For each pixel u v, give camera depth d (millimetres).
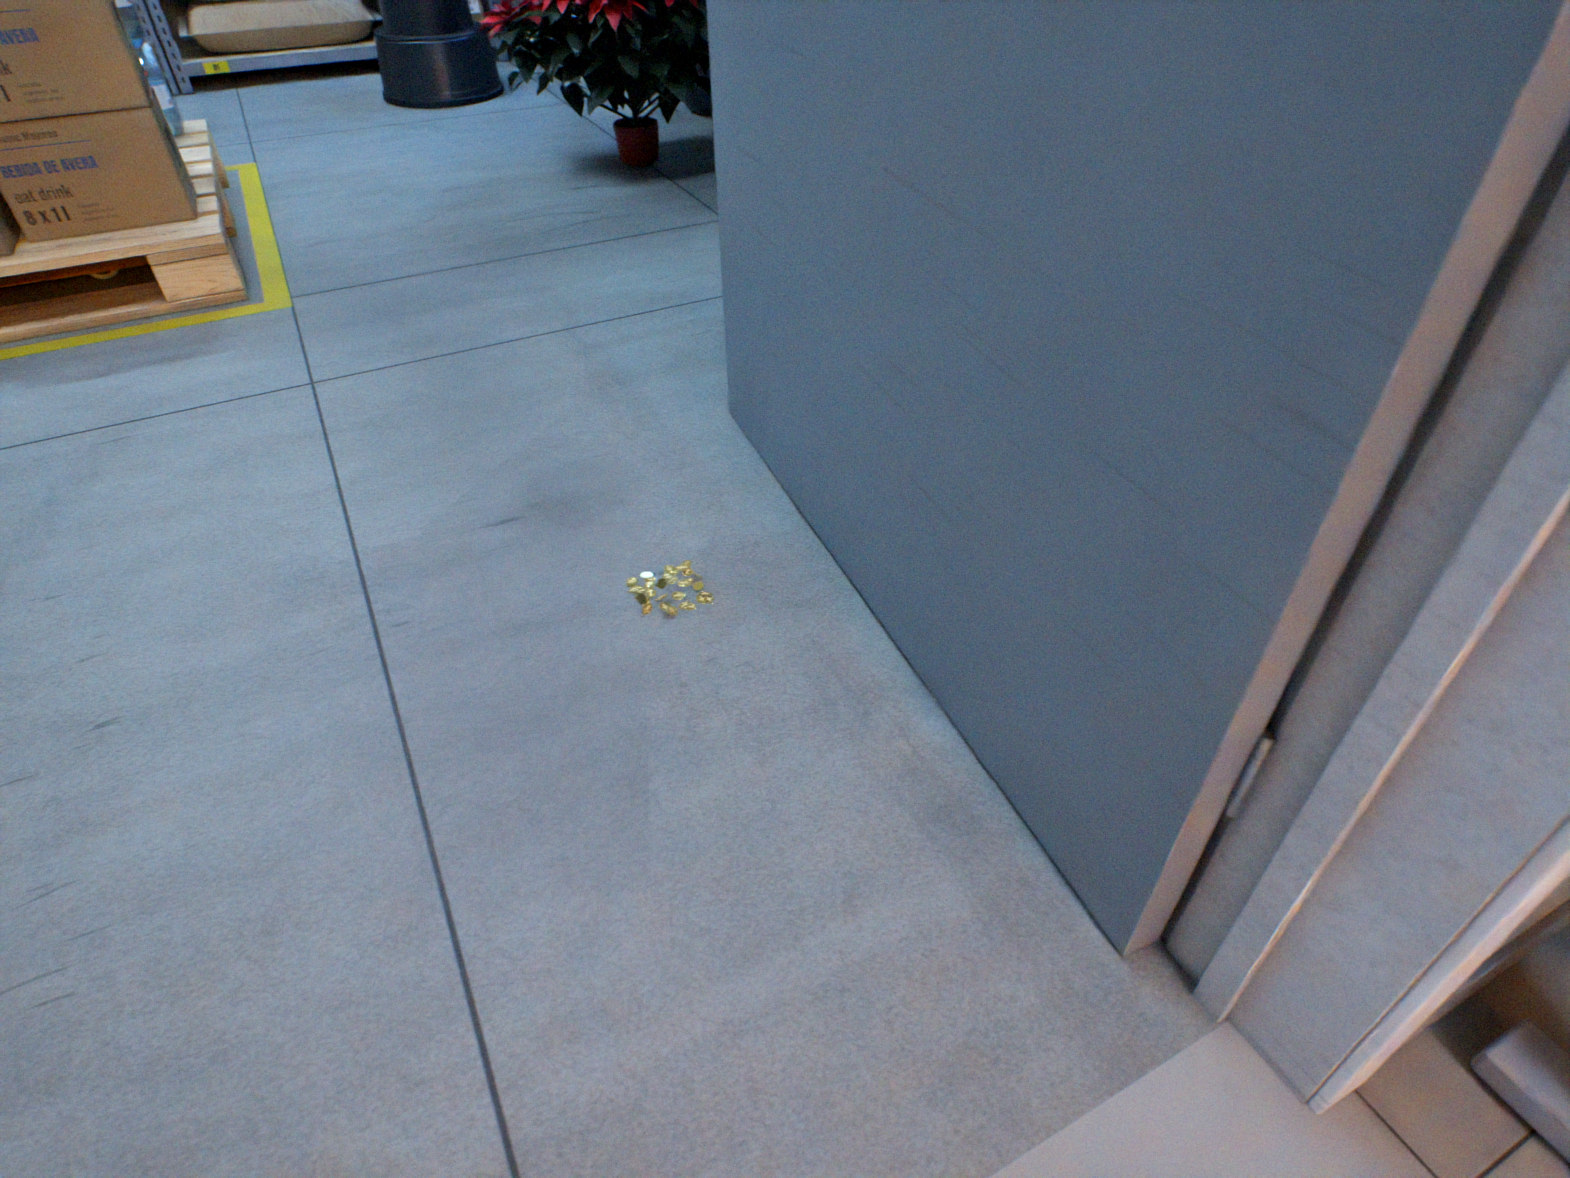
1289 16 450
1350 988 651
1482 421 459
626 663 1115
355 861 907
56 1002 801
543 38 2389
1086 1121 725
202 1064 761
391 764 999
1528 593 465
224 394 1633
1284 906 667
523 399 1614
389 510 1361
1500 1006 792
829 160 960
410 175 2602
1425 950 585
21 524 1339
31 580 1241
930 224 807
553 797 965
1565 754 473
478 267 2079
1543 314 422
